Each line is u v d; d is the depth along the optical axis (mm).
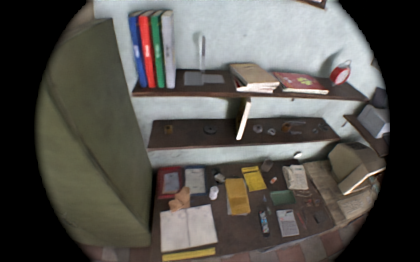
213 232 947
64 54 302
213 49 690
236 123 935
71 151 386
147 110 865
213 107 913
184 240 895
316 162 1448
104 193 562
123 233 979
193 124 912
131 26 429
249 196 1156
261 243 924
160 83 572
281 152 1347
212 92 592
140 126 936
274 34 673
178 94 575
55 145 363
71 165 426
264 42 695
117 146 617
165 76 615
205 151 1190
